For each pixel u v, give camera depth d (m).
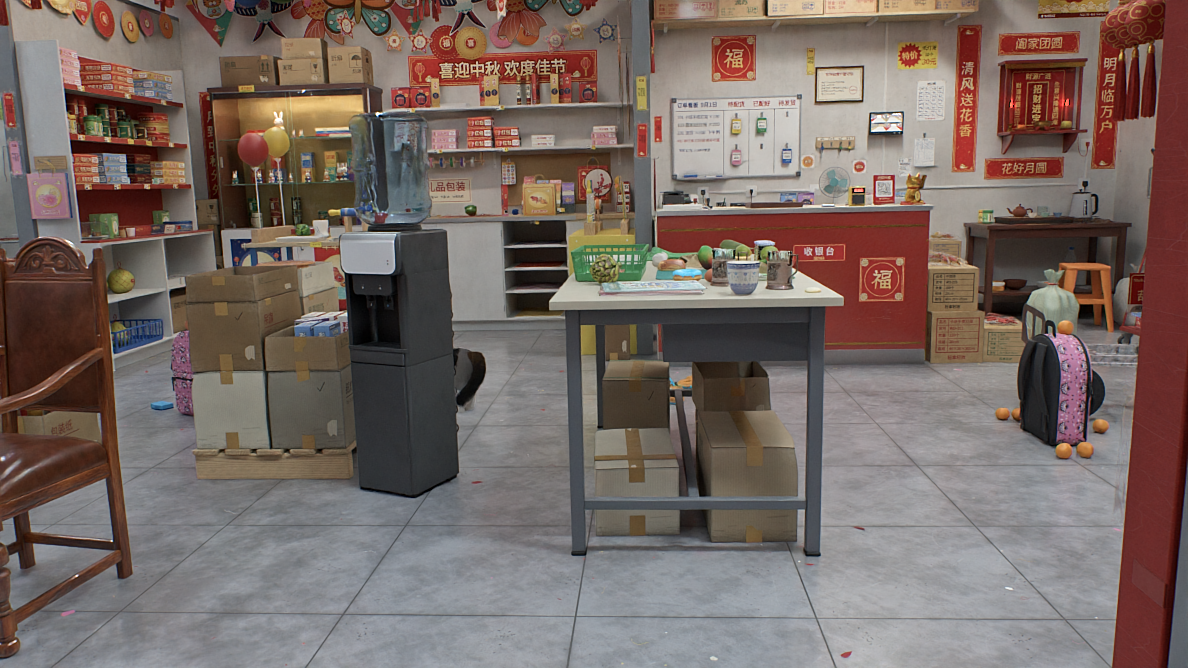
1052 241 6.908
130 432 4.064
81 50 5.818
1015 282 6.615
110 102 6.110
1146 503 1.028
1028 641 2.051
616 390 3.456
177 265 6.833
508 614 2.244
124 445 3.853
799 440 3.689
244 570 2.543
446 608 2.284
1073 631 2.090
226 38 7.045
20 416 3.261
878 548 2.590
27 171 5.293
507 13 6.851
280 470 3.342
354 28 6.969
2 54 5.171
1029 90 6.708
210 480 3.353
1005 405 4.170
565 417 4.148
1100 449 3.468
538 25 6.848
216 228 6.911
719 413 2.993
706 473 2.749
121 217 6.224
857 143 6.877
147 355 5.946
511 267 6.748
